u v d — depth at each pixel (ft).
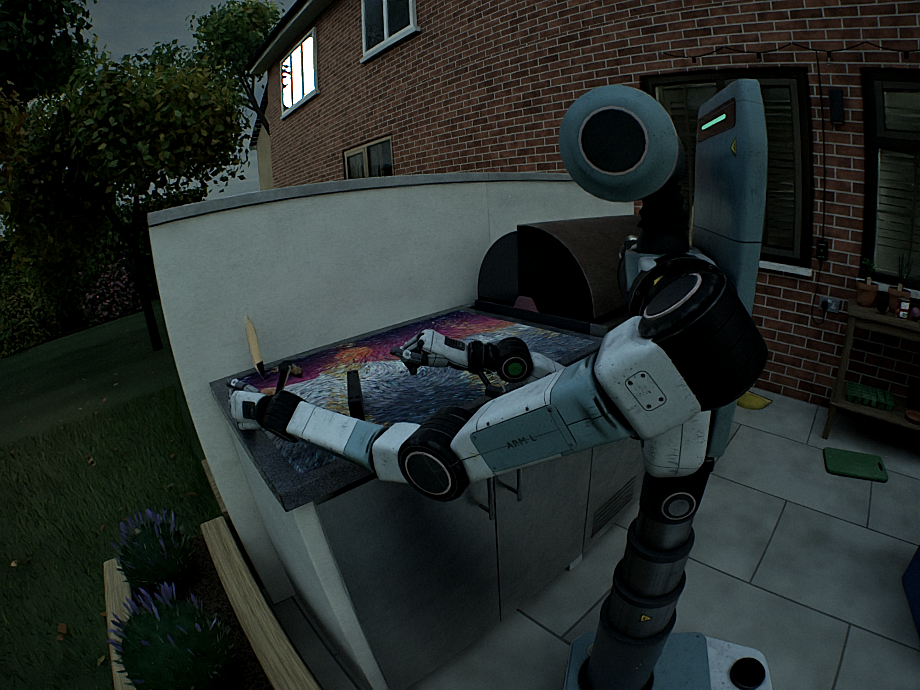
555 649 3.861
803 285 7.468
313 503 2.393
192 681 1.935
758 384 8.862
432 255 5.061
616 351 1.223
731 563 4.524
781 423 7.372
